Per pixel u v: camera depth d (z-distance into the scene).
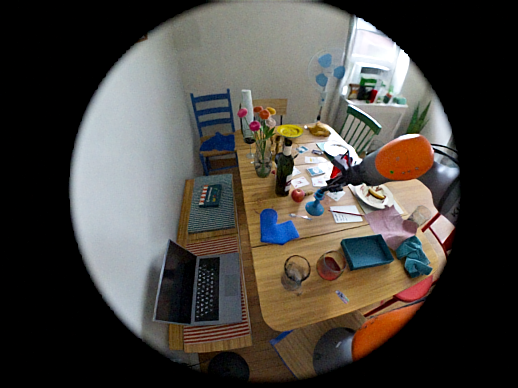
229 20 1.268
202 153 1.604
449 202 0.337
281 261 0.634
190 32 1.271
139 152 0.730
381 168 0.473
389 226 0.735
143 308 0.563
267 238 0.679
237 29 1.335
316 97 1.942
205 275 0.818
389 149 0.449
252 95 1.799
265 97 1.841
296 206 0.815
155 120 0.925
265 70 1.640
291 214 0.777
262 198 0.847
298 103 1.959
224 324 0.687
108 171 0.514
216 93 1.711
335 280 0.584
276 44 1.482
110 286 0.426
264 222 0.743
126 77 0.625
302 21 1.359
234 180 2.016
